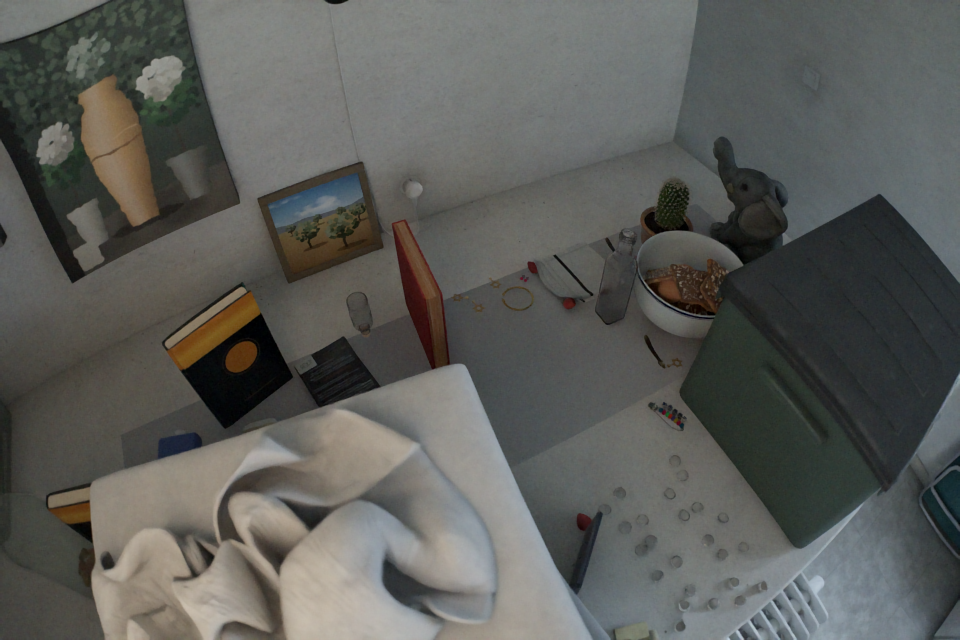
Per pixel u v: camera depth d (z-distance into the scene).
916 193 1.426
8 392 0.885
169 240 0.942
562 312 1.045
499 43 0.992
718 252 1.016
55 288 0.838
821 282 0.682
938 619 1.300
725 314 0.728
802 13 1.550
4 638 0.570
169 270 0.988
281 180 0.988
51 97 0.564
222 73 0.772
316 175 1.021
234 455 0.478
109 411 0.906
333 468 0.463
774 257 0.714
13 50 0.482
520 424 0.893
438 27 0.909
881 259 0.718
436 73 0.982
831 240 0.742
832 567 1.572
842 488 0.589
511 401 0.922
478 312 1.049
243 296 0.769
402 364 0.975
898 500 1.687
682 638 0.655
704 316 0.888
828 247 0.731
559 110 1.193
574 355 0.980
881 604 1.395
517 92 1.103
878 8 1.192
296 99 0.883
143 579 0.362
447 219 1.229
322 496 0.432
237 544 0.357
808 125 1.856
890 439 0.513
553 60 1.080
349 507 0.373
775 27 1.739
